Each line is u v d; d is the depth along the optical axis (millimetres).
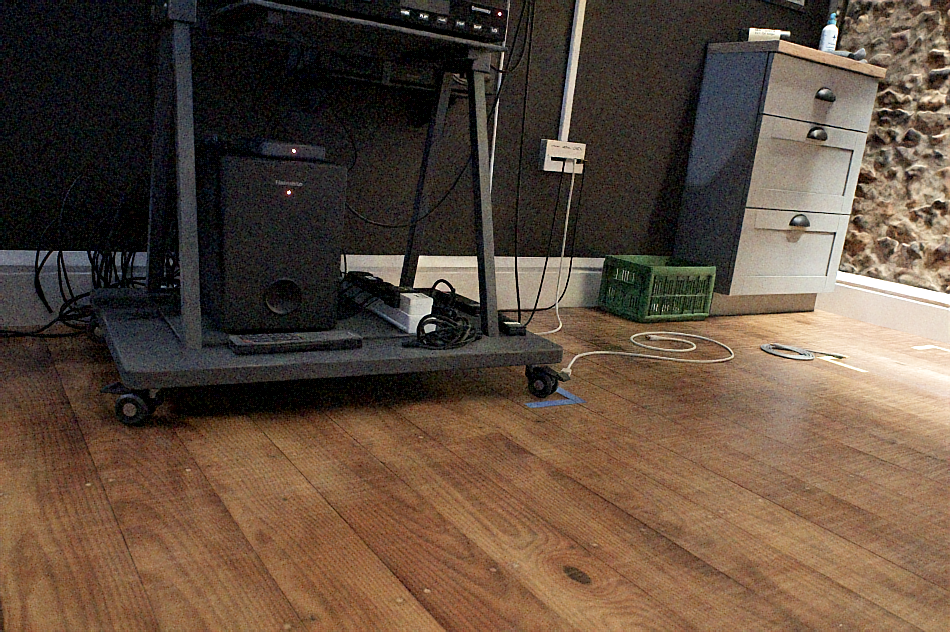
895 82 2648
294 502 974
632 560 925
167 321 1347
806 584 915
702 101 2500
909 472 1316
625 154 2399
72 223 1602
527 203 2237
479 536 941
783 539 1022
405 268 1805
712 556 956
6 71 1477
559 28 2150
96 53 1551
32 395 1223
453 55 1385
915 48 2591
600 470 1179
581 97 2251
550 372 1482
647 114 2409
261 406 1285
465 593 819
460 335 1424
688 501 1105
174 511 919
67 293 1611
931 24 2543
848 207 2685
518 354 1427
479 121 1526
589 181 2345
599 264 2430
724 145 2435
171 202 1637
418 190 1740
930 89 2556
